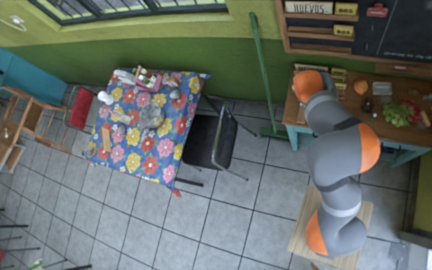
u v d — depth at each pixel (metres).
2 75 2.688
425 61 1.073
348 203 0.761
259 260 2.030
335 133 0.716
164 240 2.361
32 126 2.683
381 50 1.112
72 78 3.160
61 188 3.008
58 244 2.800
